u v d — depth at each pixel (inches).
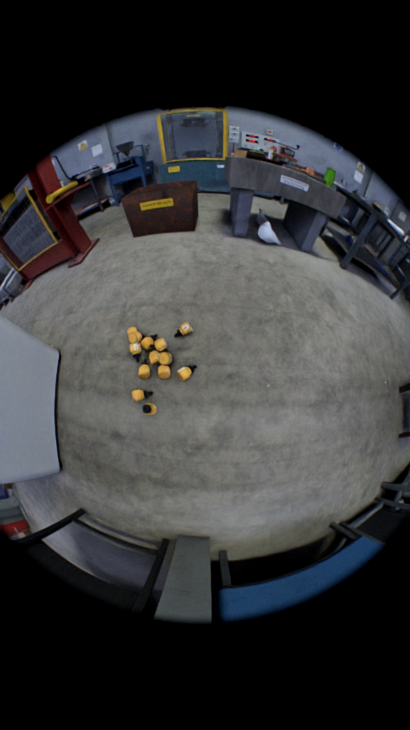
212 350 28.25
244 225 34.50
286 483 20.67
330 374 26.14
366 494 15.37
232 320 29.94
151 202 29.16
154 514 19.60
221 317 30.19
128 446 23.65
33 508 14.46
